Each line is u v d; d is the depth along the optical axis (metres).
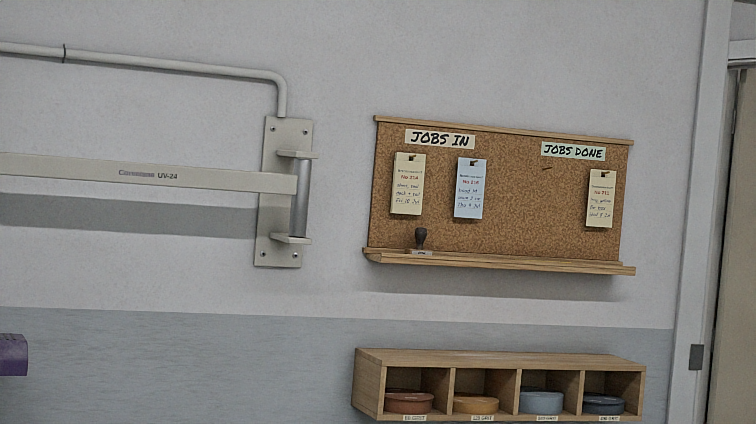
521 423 2.811
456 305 2.734
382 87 2.637
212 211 2.525
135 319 2.484
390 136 2.638
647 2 2.852
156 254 2.491
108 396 2.476
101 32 2.422
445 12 2.676
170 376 2.517
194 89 2.495
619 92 2.842
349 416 2.661
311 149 2.591
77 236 2.433
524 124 2.762
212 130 2.514
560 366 2.664
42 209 2.406
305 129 2.570
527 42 2.751
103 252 2.453
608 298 2.870
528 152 2.757
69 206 2.424
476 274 2.746
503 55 2.732
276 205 2.562
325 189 2.608
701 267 2.938
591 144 2.812
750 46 4.526
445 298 2.723
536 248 2.781
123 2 2.433
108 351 2.469
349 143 2.619
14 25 2.364
